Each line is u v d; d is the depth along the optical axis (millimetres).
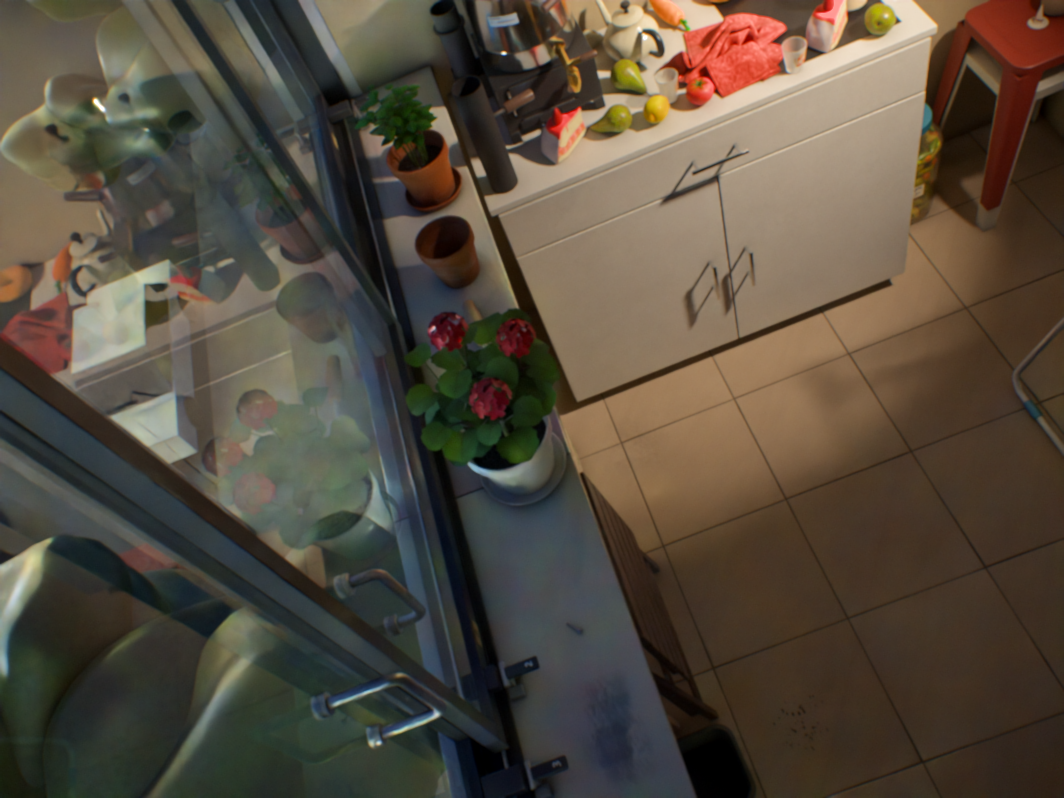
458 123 2103
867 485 2266
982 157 2708
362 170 1949
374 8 1960
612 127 1911
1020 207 2580
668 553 2308
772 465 2361
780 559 2225
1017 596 2040
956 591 2079
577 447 2544
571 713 1233
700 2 2104
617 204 2001
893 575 2134
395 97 1657
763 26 1955
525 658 1290
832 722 2002
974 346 2390
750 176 2043
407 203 1868
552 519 1396
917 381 2380
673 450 2460
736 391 2506
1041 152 2661
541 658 1284
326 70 2024
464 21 1858
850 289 2485
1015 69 2189
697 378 2561
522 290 2777
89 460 536
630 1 2113
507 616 1331
